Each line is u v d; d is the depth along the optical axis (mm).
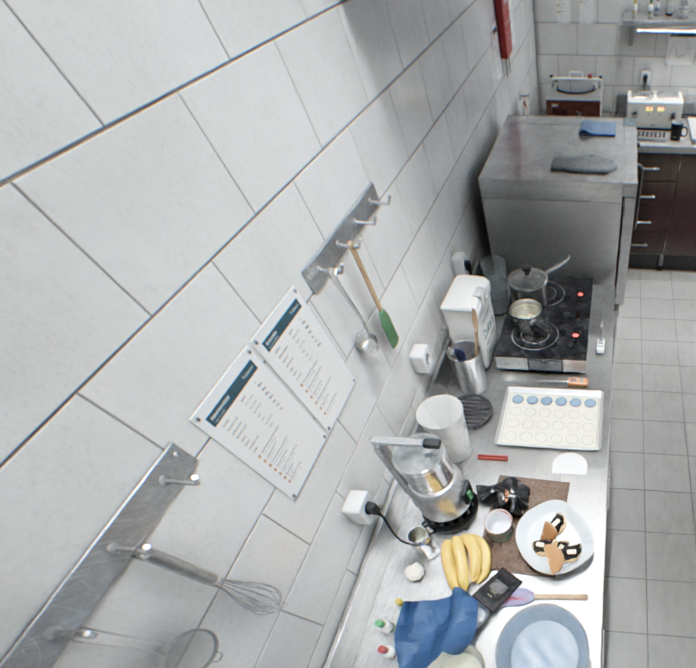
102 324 466
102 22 448
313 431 823
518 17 2279
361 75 910
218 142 589
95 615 477
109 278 470
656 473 2405
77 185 436
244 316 650
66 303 433
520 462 1328
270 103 674
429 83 1243
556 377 1541
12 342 395
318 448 842
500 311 1761
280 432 737
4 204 384
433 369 1412
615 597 2007
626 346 3017
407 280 1187
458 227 1564
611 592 2020
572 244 1787
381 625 974
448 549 1076
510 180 1590
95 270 456
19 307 399
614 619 1950
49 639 434
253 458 681
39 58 401
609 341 1654
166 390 540
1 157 381
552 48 2812
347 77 863
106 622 488
